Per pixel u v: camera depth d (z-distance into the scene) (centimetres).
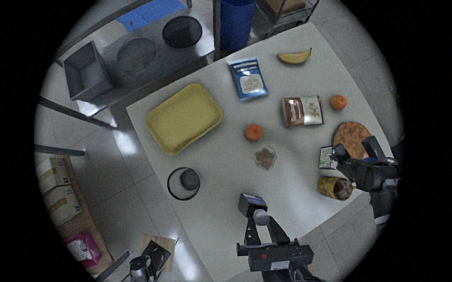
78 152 126.0
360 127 61.4
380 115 141.4
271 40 68.1
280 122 63.0
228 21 112.4
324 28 154.0
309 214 58.3
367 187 30.3
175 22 120.6
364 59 149.9
